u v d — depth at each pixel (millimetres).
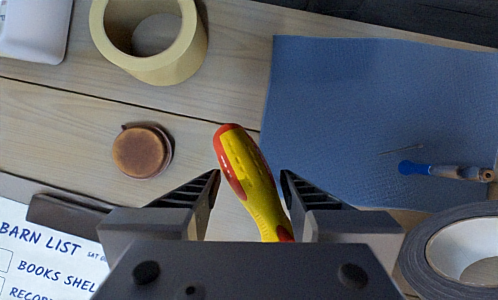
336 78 254
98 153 266
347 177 256
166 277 51
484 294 157
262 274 52
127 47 255
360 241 70
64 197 264
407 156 253
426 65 251
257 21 258
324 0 254
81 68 265
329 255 58
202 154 262
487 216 208
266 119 257
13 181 266
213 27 259
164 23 261
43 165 269
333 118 255
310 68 255
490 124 249
